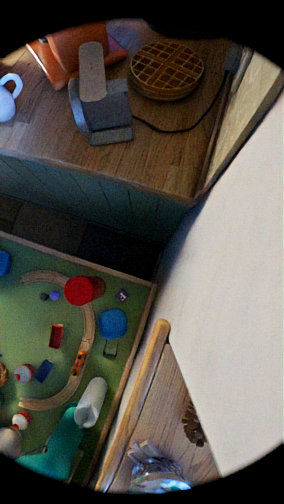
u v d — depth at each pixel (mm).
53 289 776
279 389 73
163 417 305
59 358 750
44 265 786
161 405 307
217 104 449
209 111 448
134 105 457
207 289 209
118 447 302
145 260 1333
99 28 352
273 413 70
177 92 421
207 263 239
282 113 142
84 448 710
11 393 743
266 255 119
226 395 109
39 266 787
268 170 148
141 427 305
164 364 314
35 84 478
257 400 83
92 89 283
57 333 732
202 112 448
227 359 124
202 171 412
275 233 116
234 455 81
